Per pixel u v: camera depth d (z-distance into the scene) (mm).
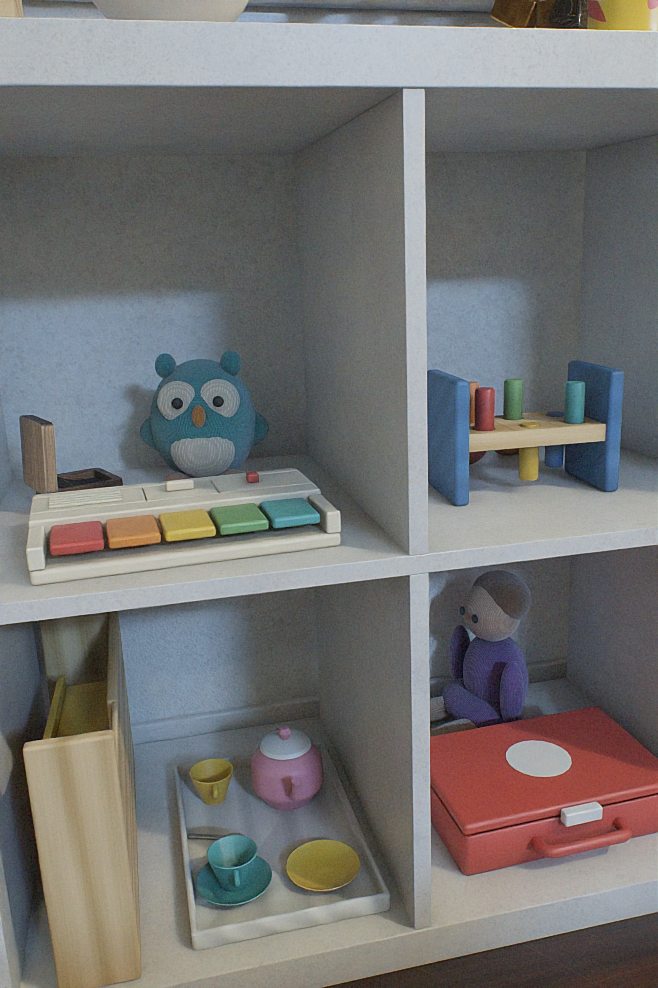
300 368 1027
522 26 676
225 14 598
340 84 575
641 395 961
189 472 879
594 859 848
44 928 787
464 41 586
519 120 759
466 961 781
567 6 646
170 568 668
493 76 597
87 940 705
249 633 1097
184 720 1093
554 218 1054
